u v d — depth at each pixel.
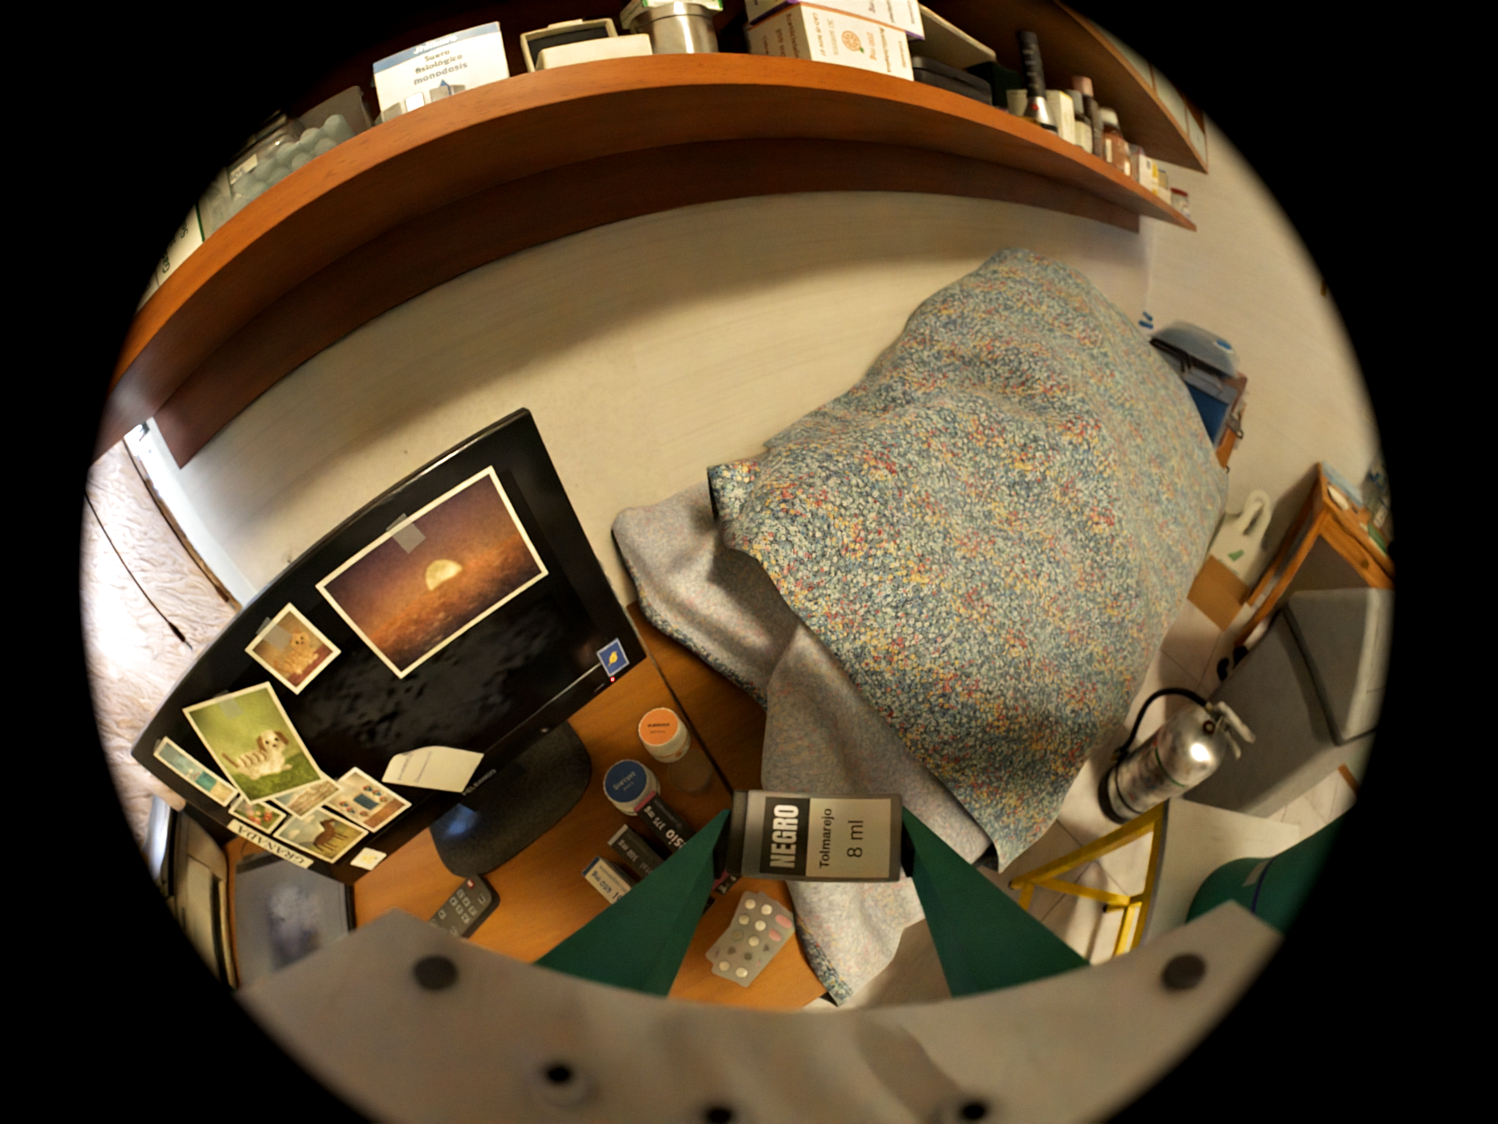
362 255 0.242
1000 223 0.587
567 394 0.453
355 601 0.255
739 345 0.523
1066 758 0.358
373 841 0.330
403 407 0.361
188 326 0.102
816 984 0.287
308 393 0.290
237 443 0.259
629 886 0.335
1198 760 0.566
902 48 0.181
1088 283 0.507
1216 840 0.297
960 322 0.520
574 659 0.436
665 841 0.360
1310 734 0.361
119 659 0.155
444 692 0.340
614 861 0.394
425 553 0.284
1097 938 0.639
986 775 0.342
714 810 0.424
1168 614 0.447
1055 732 0.365
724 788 0.439
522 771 0.459
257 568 0.330
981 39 0.266
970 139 0.320
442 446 0.407
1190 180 0.592
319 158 0.088
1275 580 0.981
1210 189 0.542
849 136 0.361
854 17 0.153
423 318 0.324
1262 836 0.258
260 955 0.227
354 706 0.281
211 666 0.173
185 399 0.184
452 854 0.393
